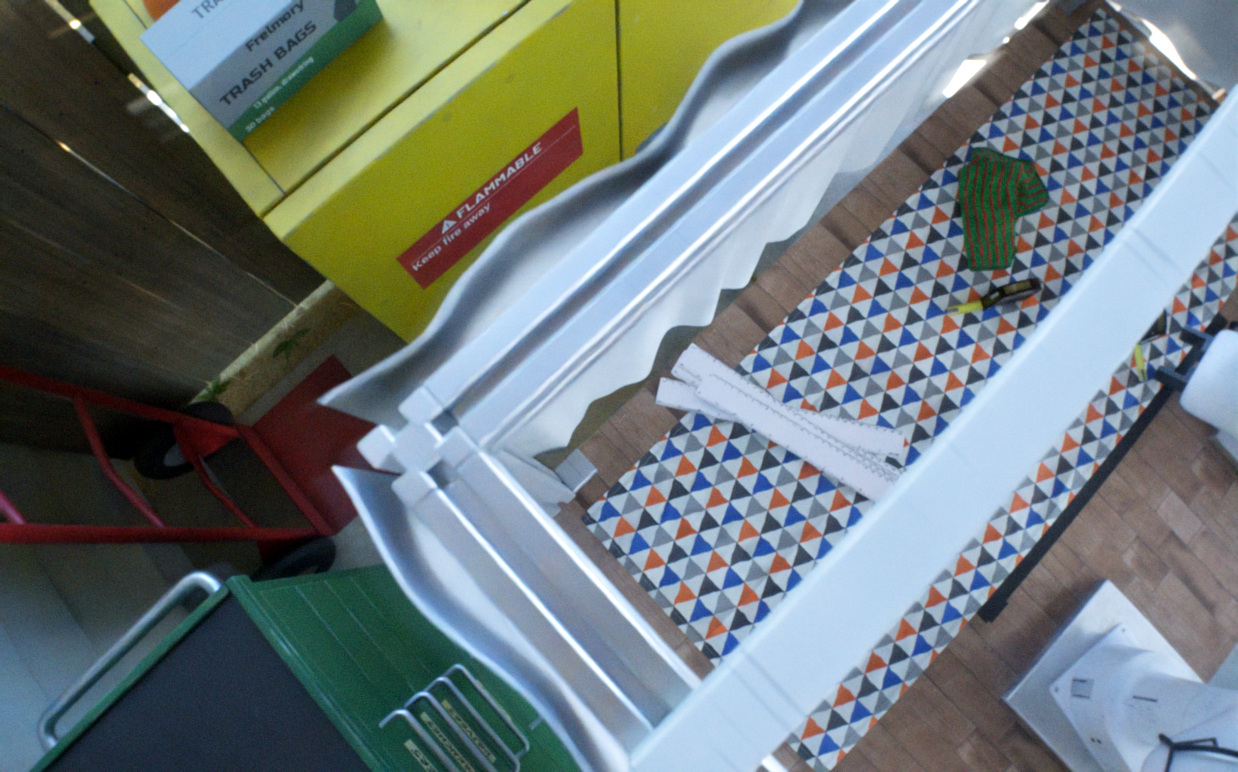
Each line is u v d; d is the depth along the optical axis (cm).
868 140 86.4
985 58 192.4
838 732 80.6
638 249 34.0
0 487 122.5
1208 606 82.2
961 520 28.8
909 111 92.5
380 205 74.9
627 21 82.2
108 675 112.1
